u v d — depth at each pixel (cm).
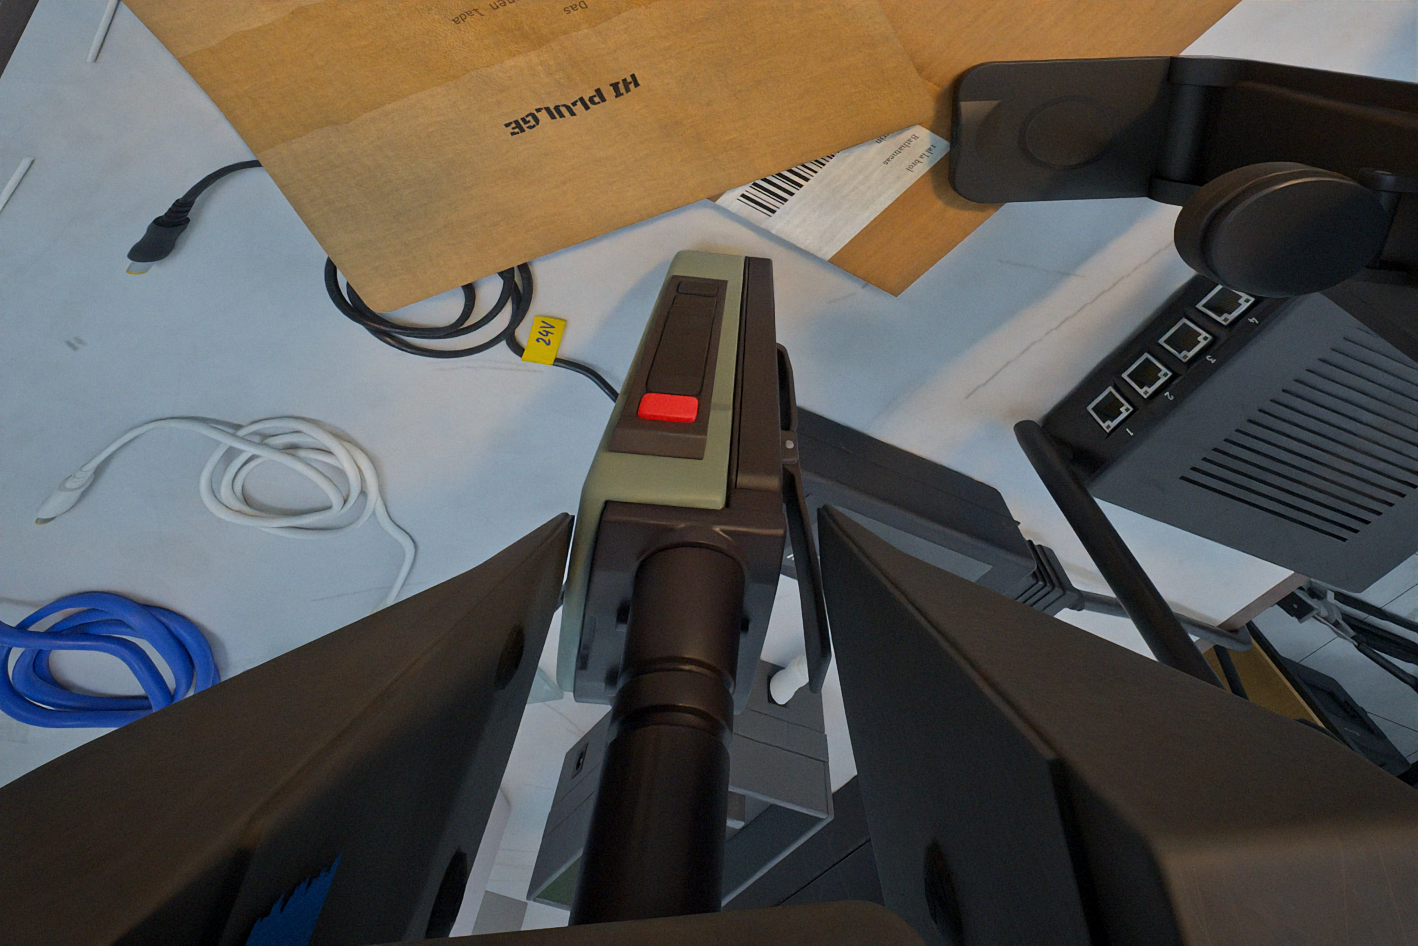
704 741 5.4
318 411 19.8
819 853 23.8
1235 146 13.7
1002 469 20.5
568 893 20.7
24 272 18.4
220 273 18.4
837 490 16.8
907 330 18.9
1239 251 8.3
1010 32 16.0
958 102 15.7
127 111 17.0
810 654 7.9
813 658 7.8
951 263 18.3
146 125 17.1
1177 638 11.8
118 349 19.1
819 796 19.5
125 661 21.8
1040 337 19.0
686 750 5.3
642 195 16.7
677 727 5.4
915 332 19.0
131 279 18.4
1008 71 15.5
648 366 10.4
